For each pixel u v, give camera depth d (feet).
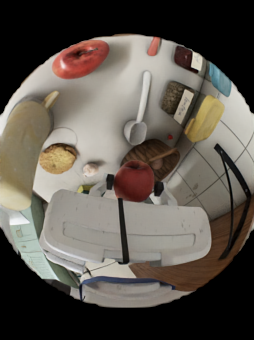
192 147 1.199
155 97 0.662
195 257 0.238
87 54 0.182
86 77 0.374
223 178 0.916
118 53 0.312
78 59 0.183
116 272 1.605
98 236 0.309
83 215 0.343
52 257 0.232
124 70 0.421
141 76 0.488
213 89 0.593
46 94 0.328
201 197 1.283
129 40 0.230
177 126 1.076
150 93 0.619
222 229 0.681
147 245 0.307
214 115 0.499
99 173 1.050
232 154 0.742
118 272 1.609
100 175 1.084
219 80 0.231
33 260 2.091
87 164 0.841
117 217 0.359
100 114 0.595
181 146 1.306
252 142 0.450
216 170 0.983
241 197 0.700
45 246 0.256
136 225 0.347
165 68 0.472
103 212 0.364
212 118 0.516
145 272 0.889
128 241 0.312
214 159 0.971
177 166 1.493
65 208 0.346
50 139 0.532
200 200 1.310
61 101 0.408
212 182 1.072
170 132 1.103
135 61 0.386
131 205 0.399
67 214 0.332
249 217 0.353
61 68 0.184
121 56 0.335
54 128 0.499
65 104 0.434
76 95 0.429
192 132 0.547
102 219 0.346
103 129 0.694
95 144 0.759
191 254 0.247
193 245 0.298
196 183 1.310
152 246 0.305
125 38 0.207
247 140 0.513
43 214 4.646
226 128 0.710
